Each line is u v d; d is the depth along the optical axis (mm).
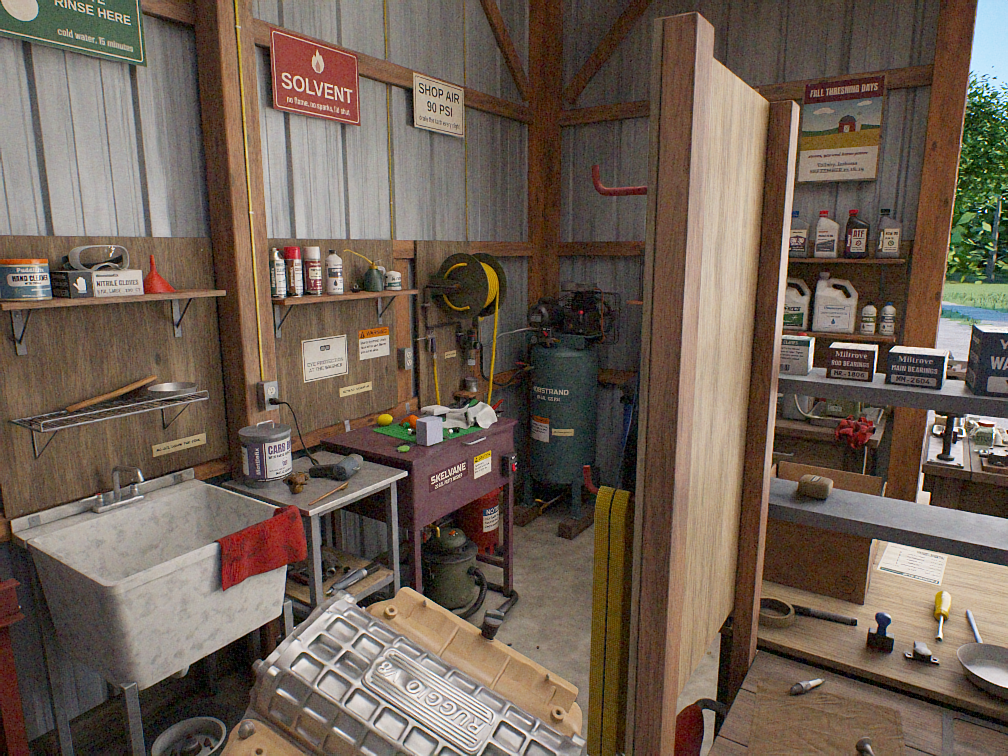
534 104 4085
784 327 3443
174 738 2220
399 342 3296
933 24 3067
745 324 1166
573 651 2819
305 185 2768
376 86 3038
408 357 3286
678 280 761
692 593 1066
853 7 3235
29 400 1956
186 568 1824
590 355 3874
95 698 2262
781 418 3278
